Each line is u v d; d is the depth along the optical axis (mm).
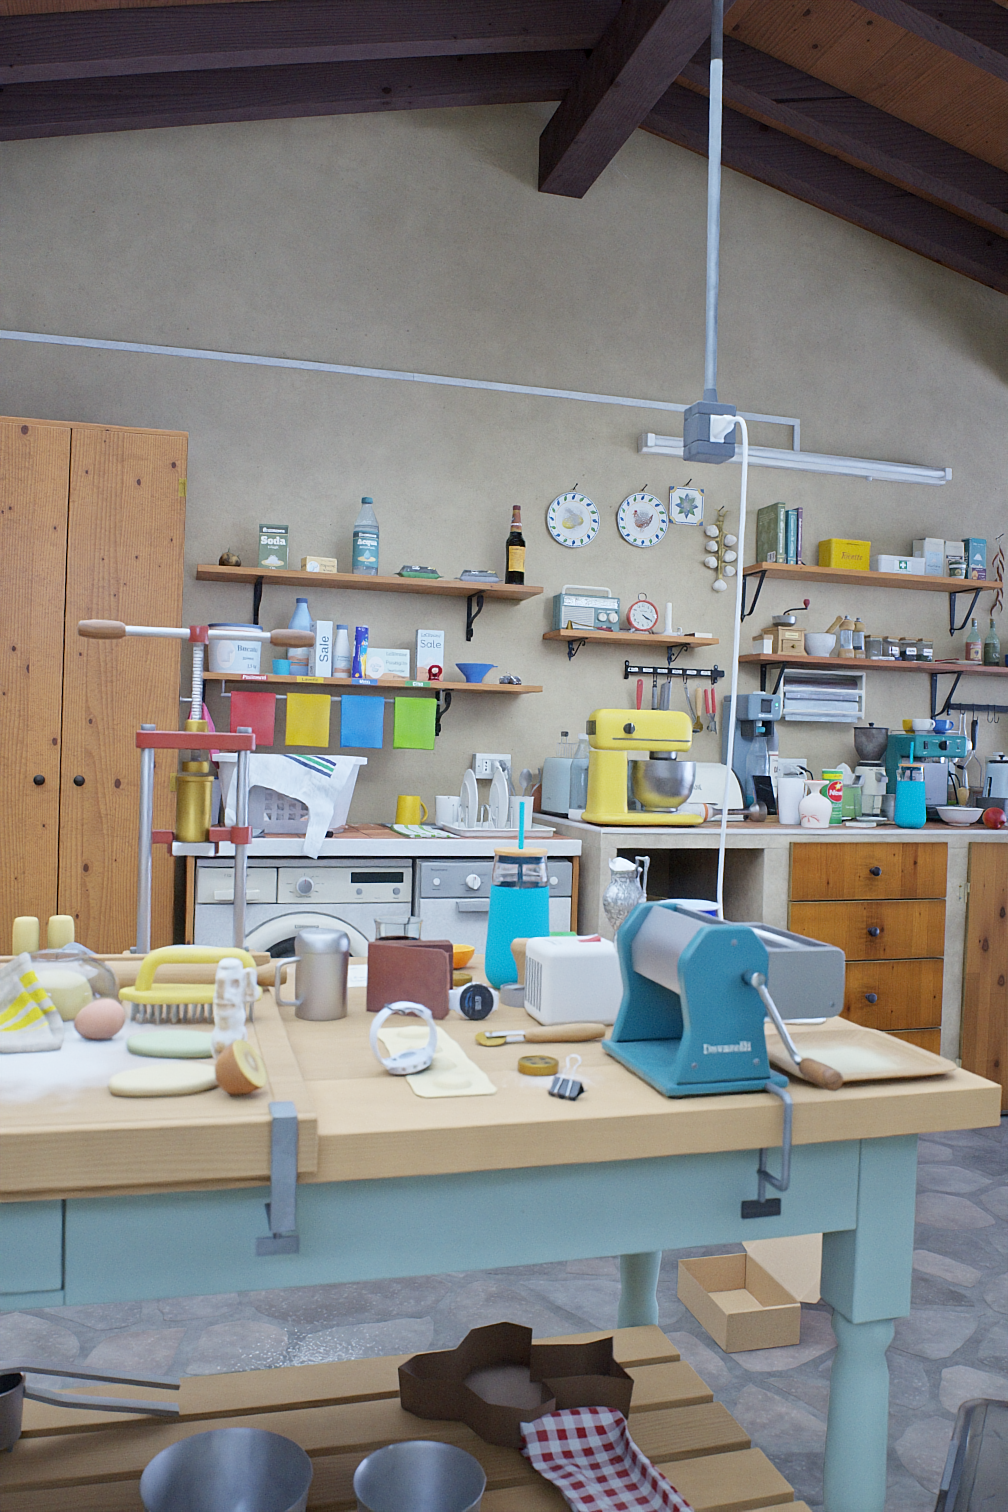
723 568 4165
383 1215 1124
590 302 4015
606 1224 1189
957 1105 1233
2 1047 1179
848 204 3951
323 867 3228
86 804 3153
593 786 3440
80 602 3142
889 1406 2016
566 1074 1260
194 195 3642
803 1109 1181
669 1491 1421
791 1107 1159
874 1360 1293
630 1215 1196
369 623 3816
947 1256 2641
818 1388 2071
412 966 1502
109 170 3570
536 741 3979
